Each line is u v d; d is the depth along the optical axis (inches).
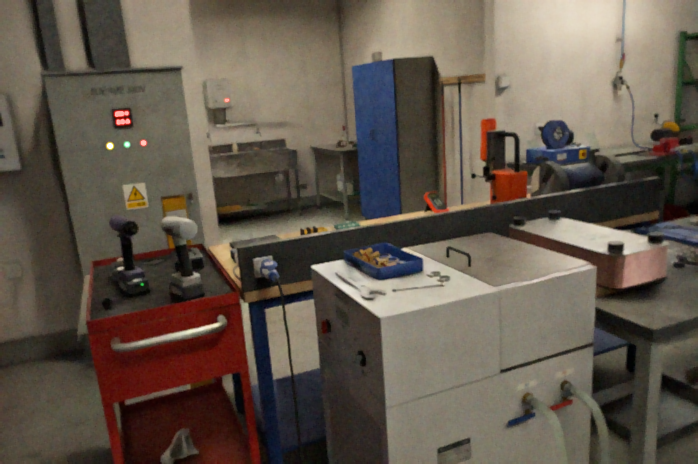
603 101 194.42
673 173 210.98
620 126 199.85
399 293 60.07
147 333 68.26
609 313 65.96
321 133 305.03
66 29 127.80
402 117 219.88
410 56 235.89
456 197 221.02
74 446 102.18
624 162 165.55
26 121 128.38
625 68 195.29
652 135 192.21
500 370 61.46
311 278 79.48
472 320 58.48
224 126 284.11
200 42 271.62
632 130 194.57
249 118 288.21
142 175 128.61
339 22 296.47
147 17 133.77
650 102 203.18
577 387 66.81
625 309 66.35
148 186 129.60
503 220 90.77
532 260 67.26
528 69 179.50
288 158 280.56
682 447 78.90
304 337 141.62
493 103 177.82
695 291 70.21
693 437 80.88
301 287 79.15
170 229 71.06
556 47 182.03
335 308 65.86
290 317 155.30
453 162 218.98
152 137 127.80
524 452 65.52
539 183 105.81
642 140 205.46
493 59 174.37
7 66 124.83
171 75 126.71
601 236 76.28
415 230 84.62
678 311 64.72
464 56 201.45
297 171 284.02
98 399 118.36
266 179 298.23
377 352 56.08
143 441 90.43
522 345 61.96
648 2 193.32
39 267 135.58
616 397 91.71
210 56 274.71
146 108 126.07
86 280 87.97
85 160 123.37
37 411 115.32
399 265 65.14
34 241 134.02
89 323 65.39
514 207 91.11
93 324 65.58
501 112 178.79
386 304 57.22
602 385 96.26
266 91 288.81
